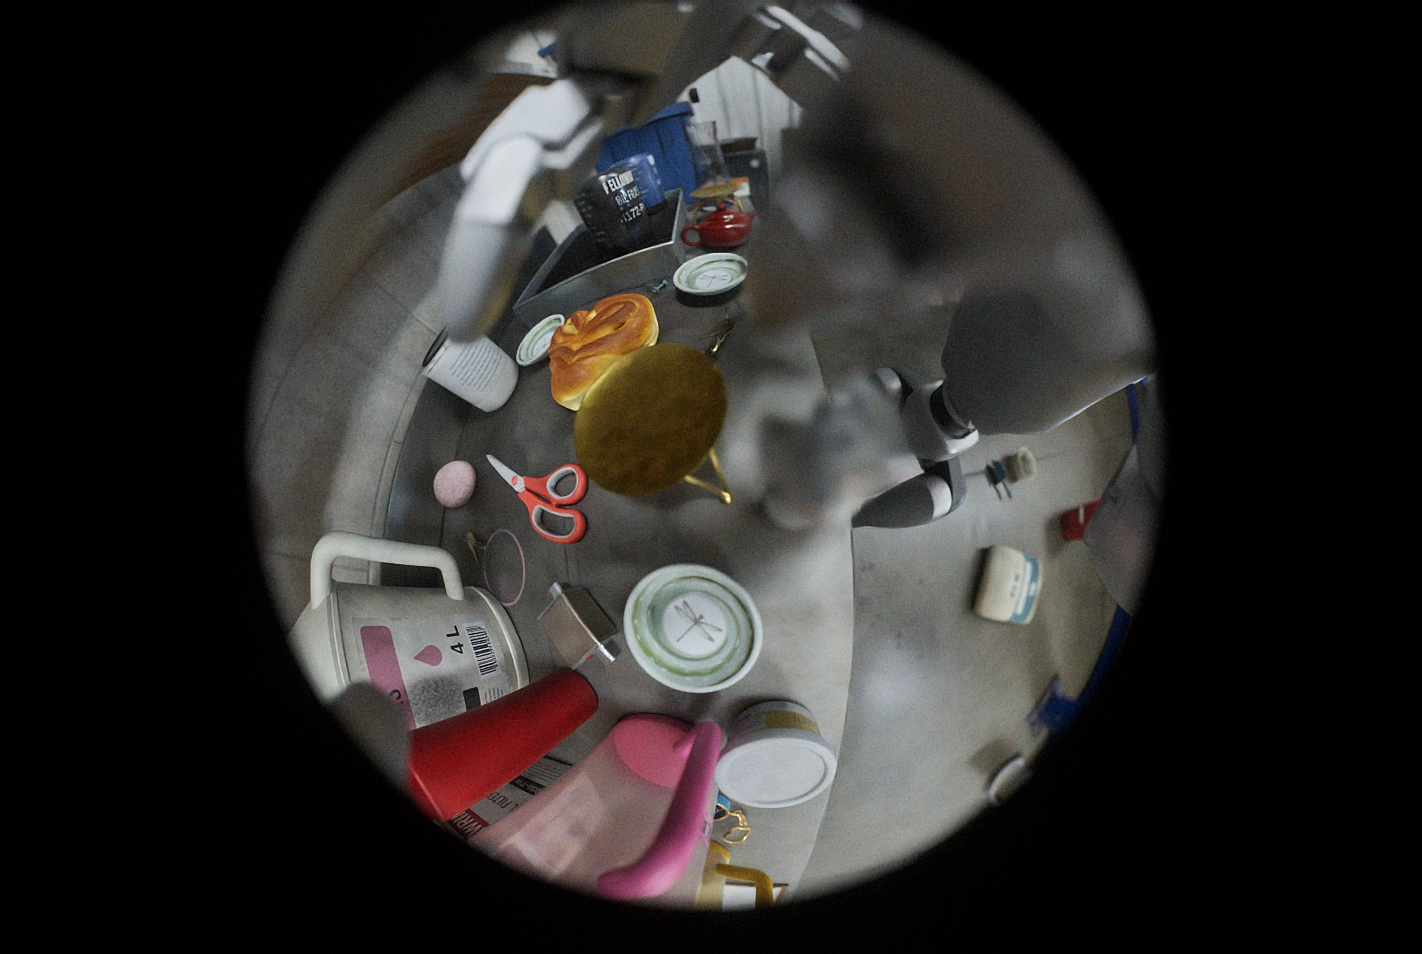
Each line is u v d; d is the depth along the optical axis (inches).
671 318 10.65
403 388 7.97
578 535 7.30
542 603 7.00
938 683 19.77
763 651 5.38
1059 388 2.86
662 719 4.66
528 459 9.51
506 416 11.07
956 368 8.19
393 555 3.41
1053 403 3.28
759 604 5.94
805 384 8.06
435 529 9.11
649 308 9.14
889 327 48.15
